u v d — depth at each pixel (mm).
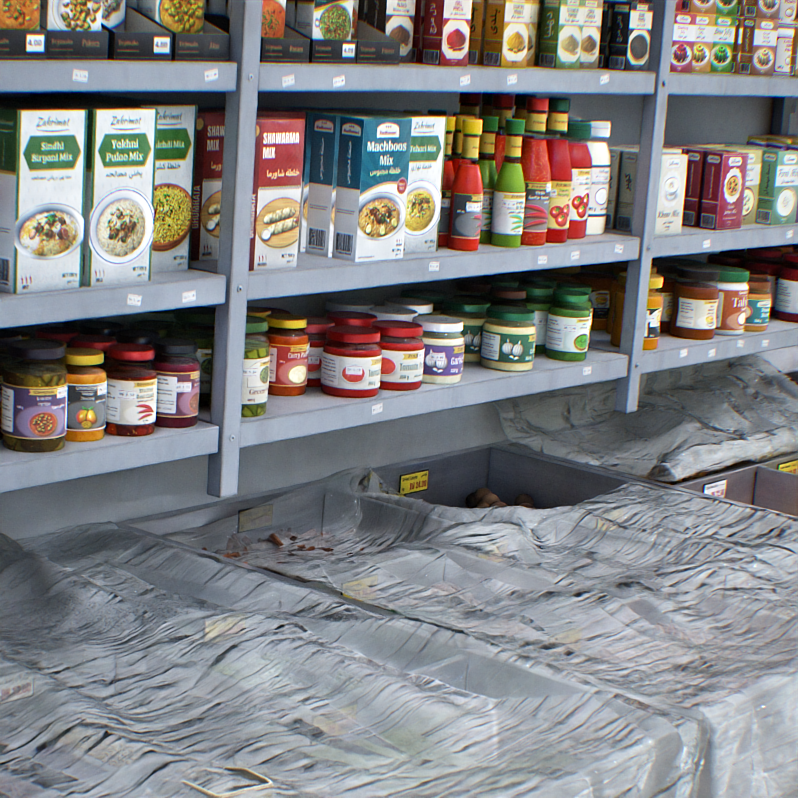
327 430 2653
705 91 3168
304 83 2467
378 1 2637
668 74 3071
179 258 2458
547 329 3098
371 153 2604
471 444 3444
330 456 3167
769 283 3491
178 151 2414
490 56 2785
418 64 2676
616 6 2992
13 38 2118
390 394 2749
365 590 2684
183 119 2408
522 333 2958
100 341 2440
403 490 3258
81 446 2343
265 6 2447
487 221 2910
